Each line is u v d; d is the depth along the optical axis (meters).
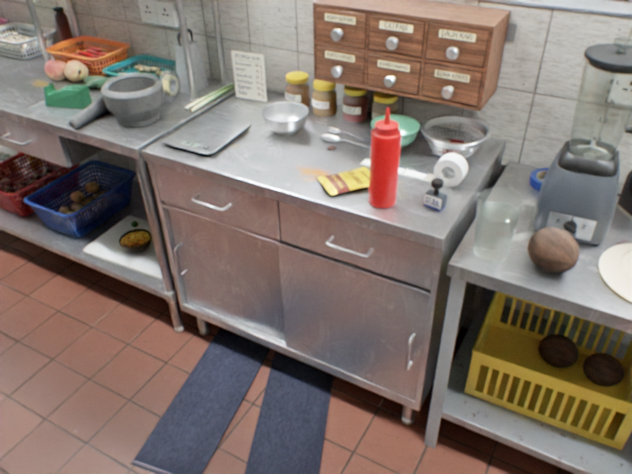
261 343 2.046
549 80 1.636
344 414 1.984
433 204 1.475
